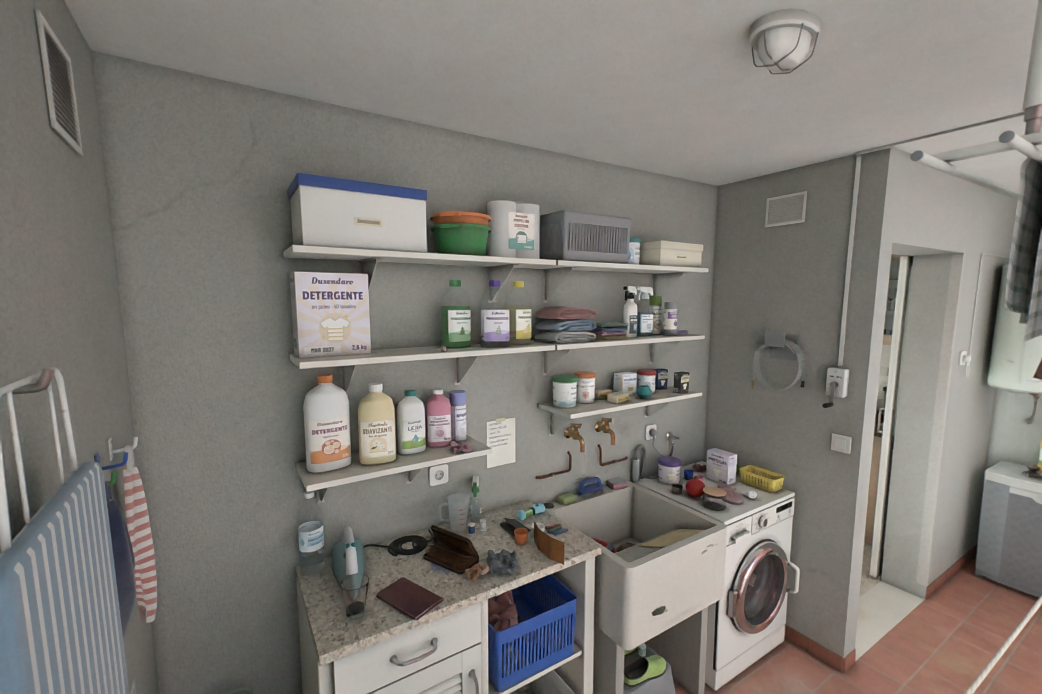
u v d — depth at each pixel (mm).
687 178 2520
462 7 1046
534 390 2136
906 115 1678
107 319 1162
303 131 1524
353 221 1409
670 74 1356
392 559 1684
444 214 1604
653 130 1802
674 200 2510
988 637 2566
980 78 1406
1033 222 917
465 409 1830
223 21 1106
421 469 1714
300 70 1335
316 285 1464
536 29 1129
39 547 465
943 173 2345
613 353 2383
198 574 1495
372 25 1115
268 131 1472
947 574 3052
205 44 1206
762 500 2293
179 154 1360
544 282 2101
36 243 753
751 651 2318
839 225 2185
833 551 2302
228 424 1495
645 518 2381
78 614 555
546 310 1986
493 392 2018
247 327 1495
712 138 1895
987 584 3035
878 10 1069
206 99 1381
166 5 1050
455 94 1484
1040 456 3018
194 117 1370
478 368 1966
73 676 527
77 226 979
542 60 1274
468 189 1857
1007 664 2383
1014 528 2924
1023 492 2877
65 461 803
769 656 2409
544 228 2054
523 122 1717
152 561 1144
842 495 2250
